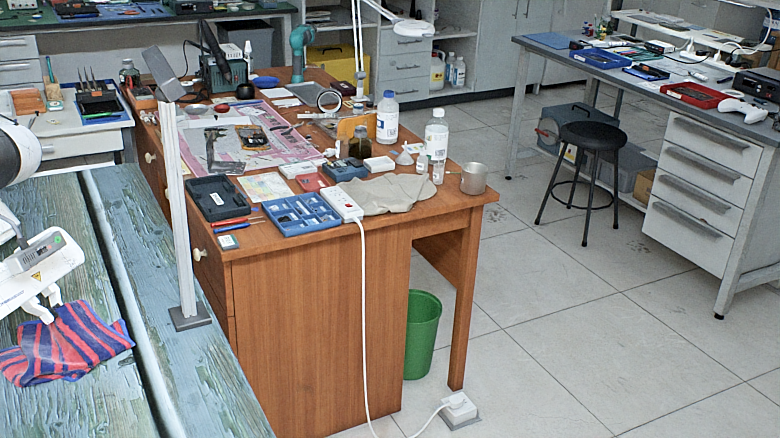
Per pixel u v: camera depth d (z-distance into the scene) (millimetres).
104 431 983
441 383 2441
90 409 1018
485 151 4265
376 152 2289
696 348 2671
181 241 1134
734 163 2640
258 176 2092
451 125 4627
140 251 1395
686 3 4820
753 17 4811
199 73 2757
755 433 2300
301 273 1884
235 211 1862
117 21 3633
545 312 2833
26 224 1471
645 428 2296
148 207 1556
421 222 2019
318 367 2061
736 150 2583
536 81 5177
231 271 1783
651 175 3295
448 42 5110
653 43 3414
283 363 1992
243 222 1848
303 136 2384
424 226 2031
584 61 3197
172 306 1241
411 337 2341
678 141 2844
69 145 2411
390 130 2325
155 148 2291
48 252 1063
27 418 999
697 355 2635
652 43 3411
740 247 2681
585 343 2669
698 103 2707
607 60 3205
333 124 2474
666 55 3362
